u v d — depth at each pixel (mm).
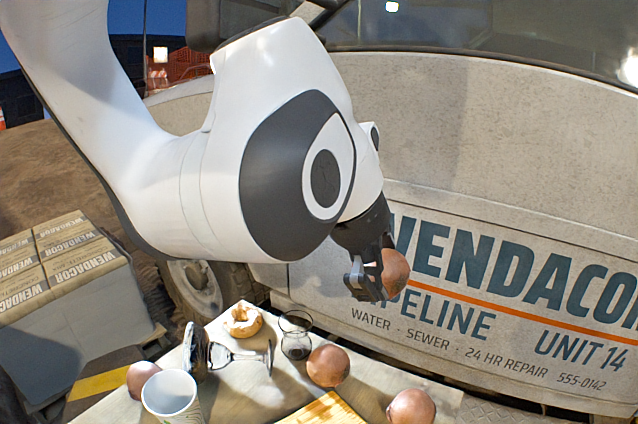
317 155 156
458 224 626
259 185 137
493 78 484
